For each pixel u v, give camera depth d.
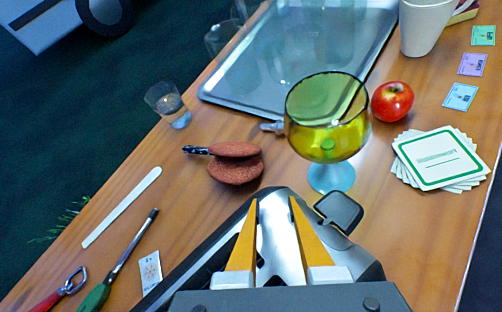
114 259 0.471
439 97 0.451
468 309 0.994
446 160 0.380
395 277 0.331
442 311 0.300
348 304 0.101
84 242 0.510
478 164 0.364
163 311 0.228
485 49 0.475
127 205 0.528
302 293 0.108
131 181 0.565
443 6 0.409
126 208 0.528
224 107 0.604
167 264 0.435
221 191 0.481
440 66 0.485
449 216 0.350
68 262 0.499
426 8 0.416
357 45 0.581
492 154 0.375
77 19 3.045
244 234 0.174
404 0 0.469
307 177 0.444
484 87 0.436
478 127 0.402
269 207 0.242
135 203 0.528
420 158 0.393
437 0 0.467
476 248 1.087
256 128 0.539
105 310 0.424
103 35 3.283
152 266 0.436
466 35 0.506
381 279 0.200
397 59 0.526
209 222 0.454
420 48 0.489
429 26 0.443
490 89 0.430
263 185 0.461
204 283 0.260
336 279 0.121
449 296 0.306
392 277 0.332
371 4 0.638
